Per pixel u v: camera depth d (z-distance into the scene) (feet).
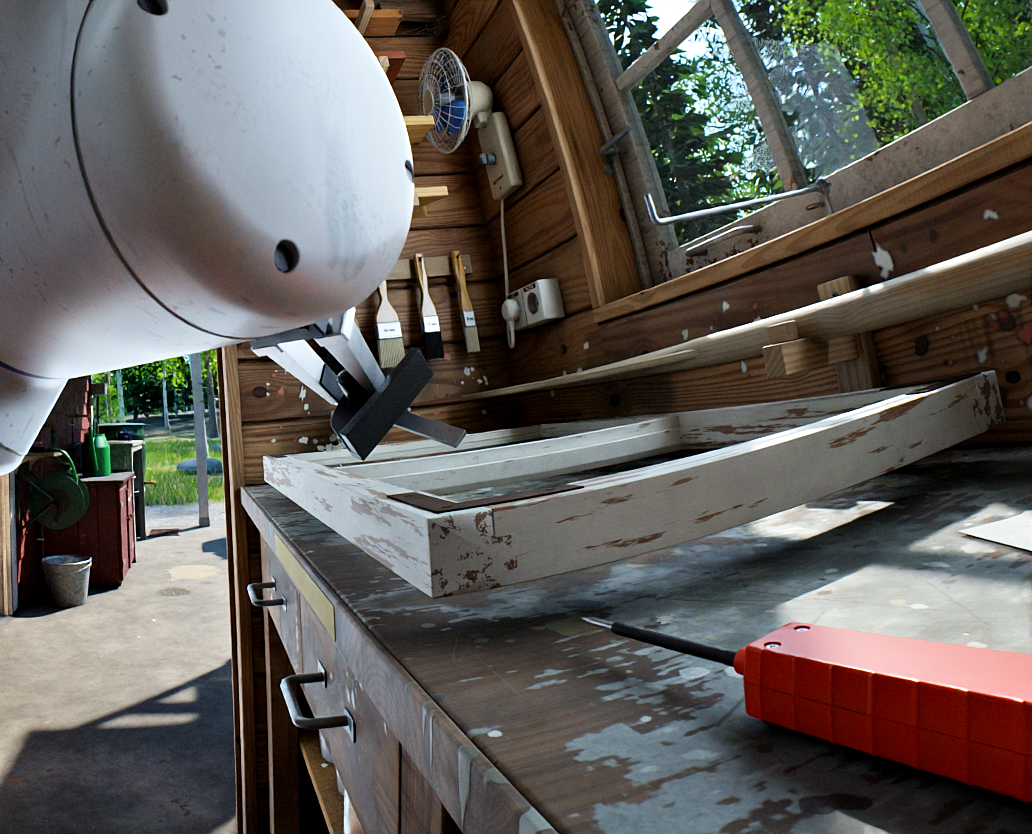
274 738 2.918
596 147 3.055
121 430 18.230
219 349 4.331
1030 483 0.551
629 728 0.449
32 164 0.452
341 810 2.136
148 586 11.452
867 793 0.223
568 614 0.817
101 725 5.460
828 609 0.519
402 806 0.882
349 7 4.798
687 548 0.974
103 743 5.056
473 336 3.737
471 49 4.103
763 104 1.949
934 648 0.254
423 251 4.109
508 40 3.566
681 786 0.331
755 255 1.752
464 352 3.864
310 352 1.559
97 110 0.378
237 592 3.523
